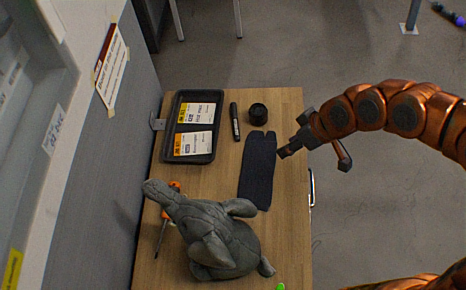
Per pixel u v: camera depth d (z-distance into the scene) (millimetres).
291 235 915
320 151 2078
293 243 903
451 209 1800
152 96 1139
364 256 1738
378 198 1889
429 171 1932
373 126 628
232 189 1000
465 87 2207
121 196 894
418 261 1685
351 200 1902
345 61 2418
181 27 2774
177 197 765
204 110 1146
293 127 1084
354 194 1918
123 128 915
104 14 797
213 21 2770
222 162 1047
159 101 1210
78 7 680
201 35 2698
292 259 882
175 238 943
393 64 2366
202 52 2599
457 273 561
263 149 1051
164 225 951
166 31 2769
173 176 1040
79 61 695
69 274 636
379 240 1770
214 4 2885
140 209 1021
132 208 962
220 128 1110
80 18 691
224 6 2857
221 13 2813
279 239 913
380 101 600
